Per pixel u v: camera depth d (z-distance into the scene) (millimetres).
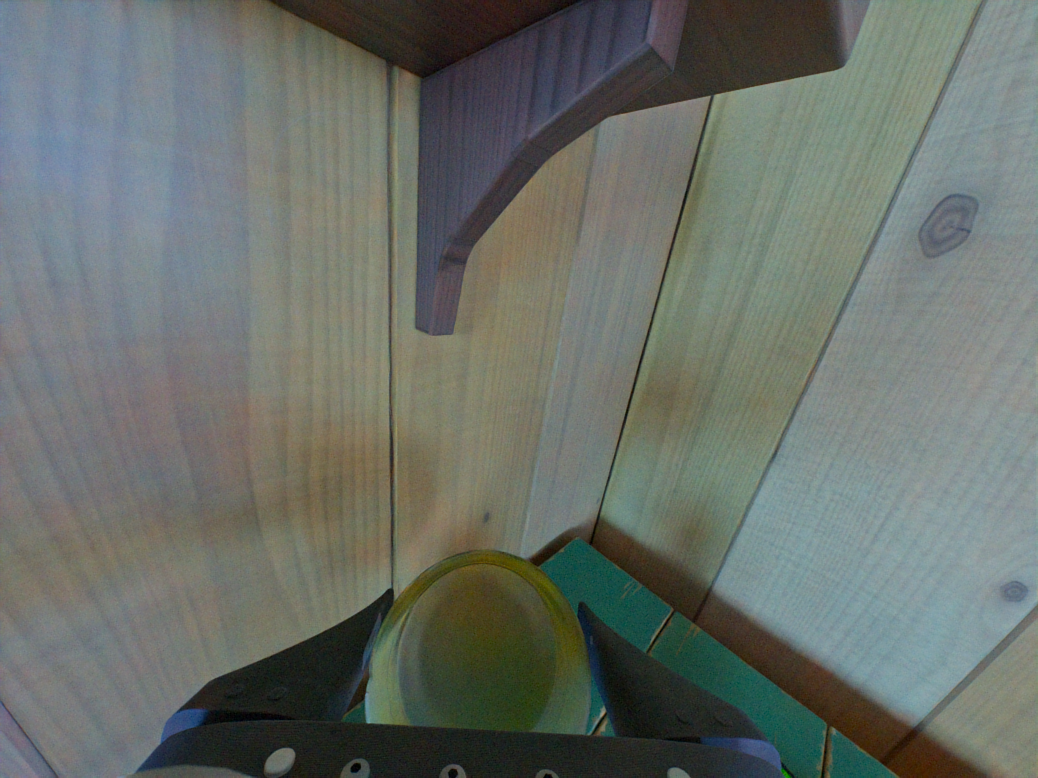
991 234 270
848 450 354
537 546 481
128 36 116
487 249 250
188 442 168
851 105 311
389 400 238
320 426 210
